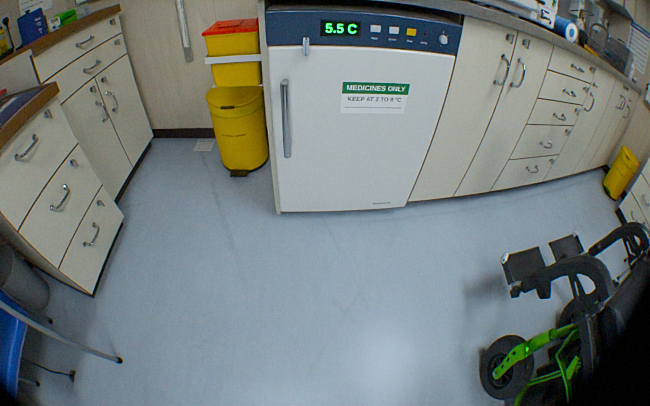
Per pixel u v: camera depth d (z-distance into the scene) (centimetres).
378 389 47.9
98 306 65.3
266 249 95.7
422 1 52.2
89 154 86.9
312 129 77.1
